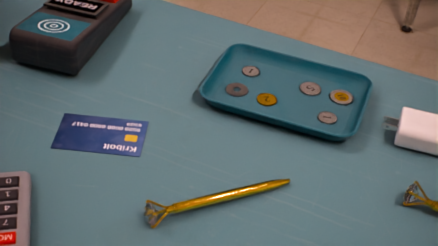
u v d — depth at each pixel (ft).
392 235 1.989
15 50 2.445
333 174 2.169
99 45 2.580
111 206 1.998
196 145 2.229
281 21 8.564
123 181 2.079
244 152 2.219
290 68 2.578
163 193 2.052
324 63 2.649
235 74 2.529
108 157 2.156
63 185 2.050
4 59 2.520
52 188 2.037
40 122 2.263
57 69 2.445
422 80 2.605
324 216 2.026
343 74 2.537
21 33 2.412
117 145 2.199
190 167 2.147
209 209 2.015
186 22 2.810
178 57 2.611
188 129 2.288
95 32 2.512
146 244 1.898
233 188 2.089
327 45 8.209
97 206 1.994
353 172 2.182
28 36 2.407
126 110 2.343
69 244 1.880
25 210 1.899
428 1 9.212
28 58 2.451
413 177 2.185
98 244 1.887
